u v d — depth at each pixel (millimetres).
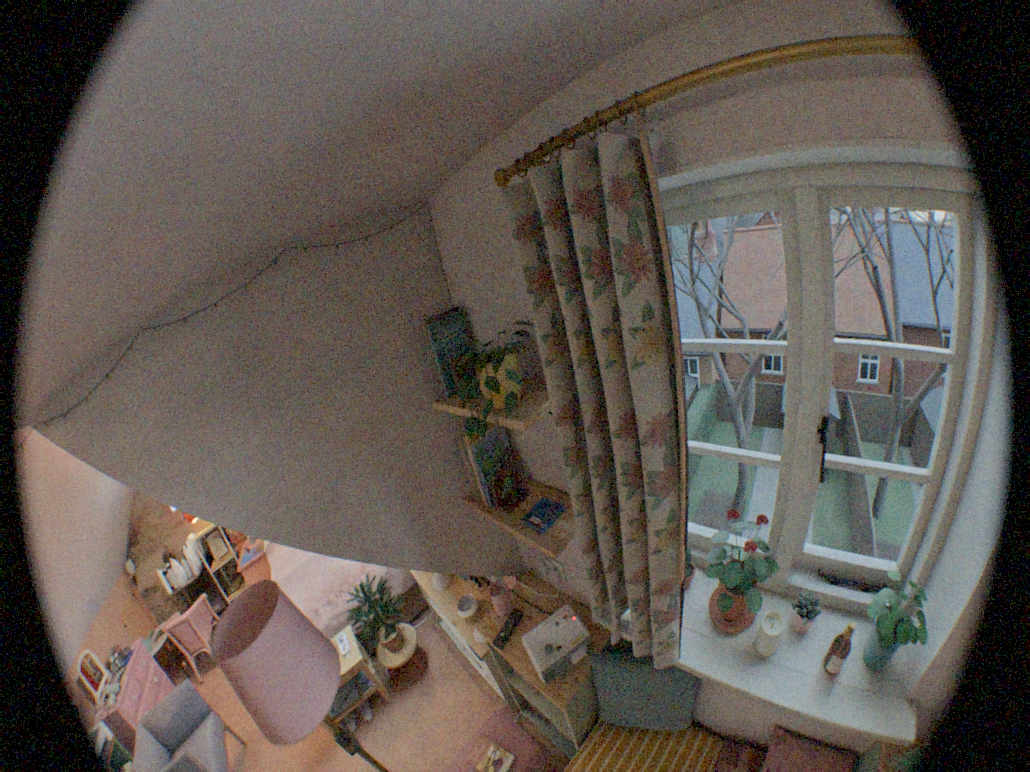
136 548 1876
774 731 563
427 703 1702
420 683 1842
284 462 764
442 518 1148
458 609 1571
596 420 617
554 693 901
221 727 1139
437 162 719
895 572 358
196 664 1936
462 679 1822
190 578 2107
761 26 225
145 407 460
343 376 877
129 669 928
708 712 810
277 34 163
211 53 124
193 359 561
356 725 1580
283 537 760
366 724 1588
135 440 437
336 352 857
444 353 995
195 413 573
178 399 534
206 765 778
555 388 663
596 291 497
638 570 660
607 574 727
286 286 734
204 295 567
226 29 116
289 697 488
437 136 579
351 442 906
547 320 626
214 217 368
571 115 536
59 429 229
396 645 1837
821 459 558
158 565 2099
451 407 944
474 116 549
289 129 316
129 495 1801
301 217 621
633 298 464
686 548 600
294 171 426
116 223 167
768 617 616
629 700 845
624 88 438
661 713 813
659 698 795
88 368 310
